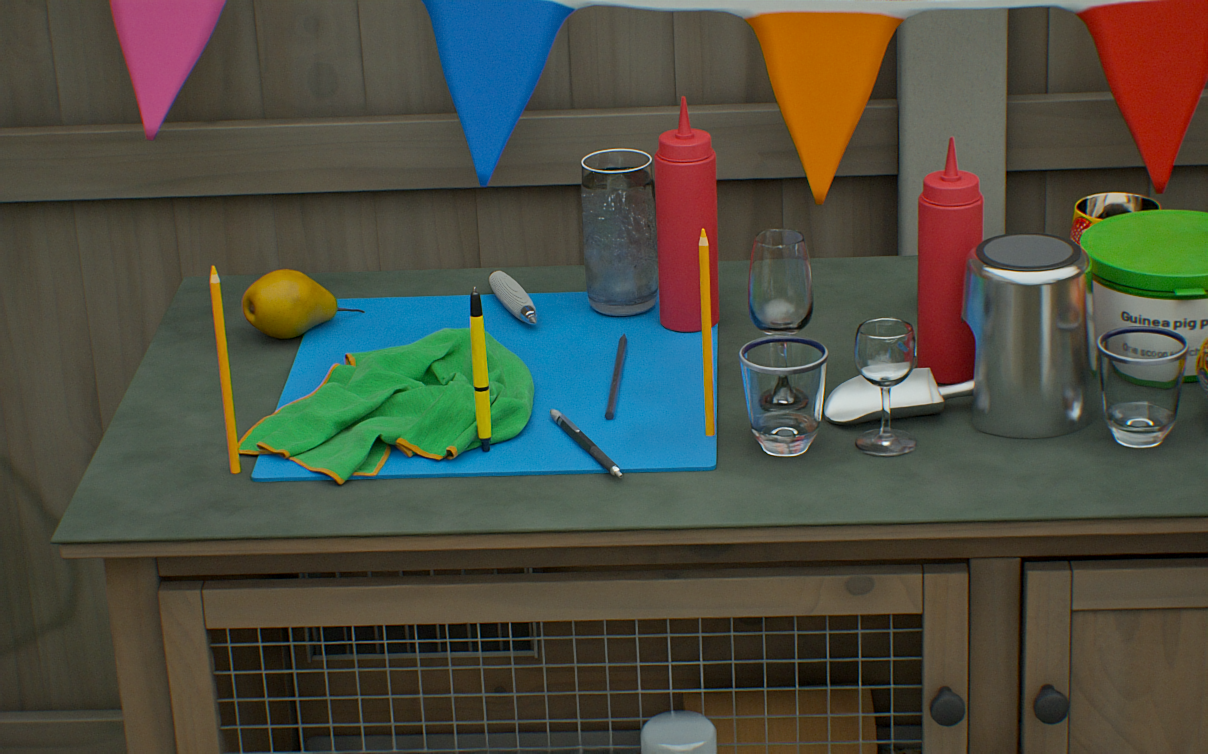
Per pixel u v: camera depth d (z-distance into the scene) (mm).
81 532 2076
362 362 2282
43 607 2850
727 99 2599
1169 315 2205
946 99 2537
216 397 2304
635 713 2724
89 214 2673
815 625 2676
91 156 2625
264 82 2611
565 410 2235
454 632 2646
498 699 2725
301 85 2611
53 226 2681
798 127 2496
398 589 2110
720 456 2147
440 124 2597
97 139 2618
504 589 2106
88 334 2725
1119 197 2415
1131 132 2484
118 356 2732
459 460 2155
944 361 2246
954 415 2198
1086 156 2582
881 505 2053
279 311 2378
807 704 2599
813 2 2449
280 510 2095
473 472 2133
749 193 2636
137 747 2200
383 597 2113
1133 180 2614
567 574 2113
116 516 2099
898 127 2580
